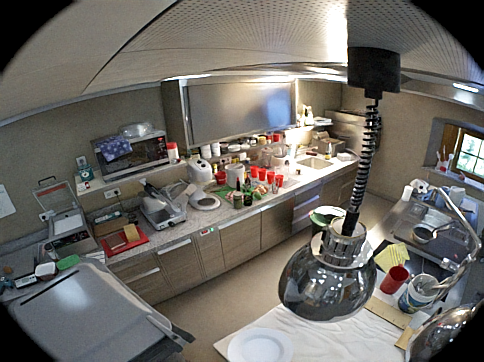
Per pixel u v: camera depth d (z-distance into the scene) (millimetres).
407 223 1697
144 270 1708
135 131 1594
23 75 176
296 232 3064
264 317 1078
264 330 963
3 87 183
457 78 295
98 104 1604
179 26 169
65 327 708
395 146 3229
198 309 1984
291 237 2982
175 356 1022
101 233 1751
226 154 2347
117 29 138
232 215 2016
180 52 340
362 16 120
